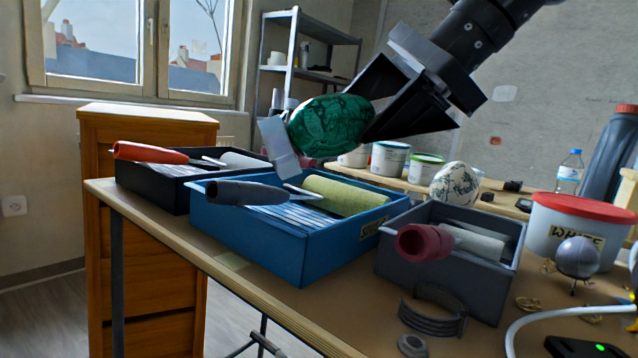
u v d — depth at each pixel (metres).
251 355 1.275
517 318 0.369
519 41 2.208
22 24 1.344
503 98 2.301
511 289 0.435
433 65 0.272
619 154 0.989
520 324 0.325
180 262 1.013
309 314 0.329
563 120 2.108
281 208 0.518
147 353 1.062
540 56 2.146
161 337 1.070
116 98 1.690
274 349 1.091
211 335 1.353
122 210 0.553
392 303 0.367
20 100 1.312
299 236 0.347
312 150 0.317
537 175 2.227
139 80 1.771
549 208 0.548
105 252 0.921
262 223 0.400
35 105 1.375
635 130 0.978
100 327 0.955
